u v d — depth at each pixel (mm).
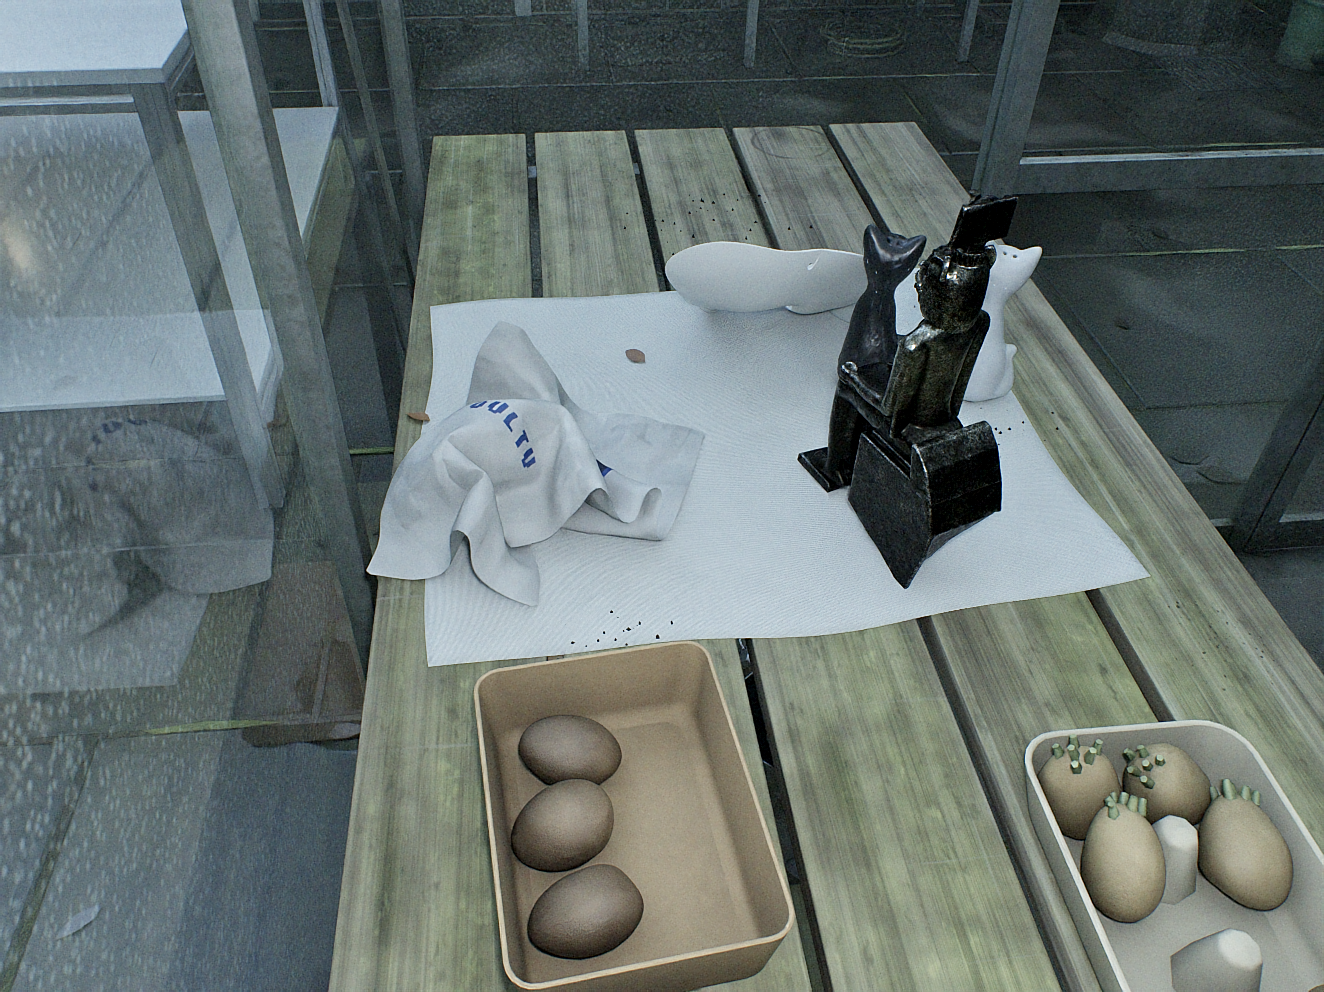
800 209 944
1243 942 405
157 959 1240
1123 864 427
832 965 432
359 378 2129
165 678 1552
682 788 490
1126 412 721
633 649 498
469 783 494
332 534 658
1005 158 1213
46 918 1276
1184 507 648
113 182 2260
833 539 622
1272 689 543
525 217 925
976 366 701
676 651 504
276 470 1784
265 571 1720
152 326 1837
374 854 467
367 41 3633
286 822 1377
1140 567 607
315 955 1246
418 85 3346
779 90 3340
